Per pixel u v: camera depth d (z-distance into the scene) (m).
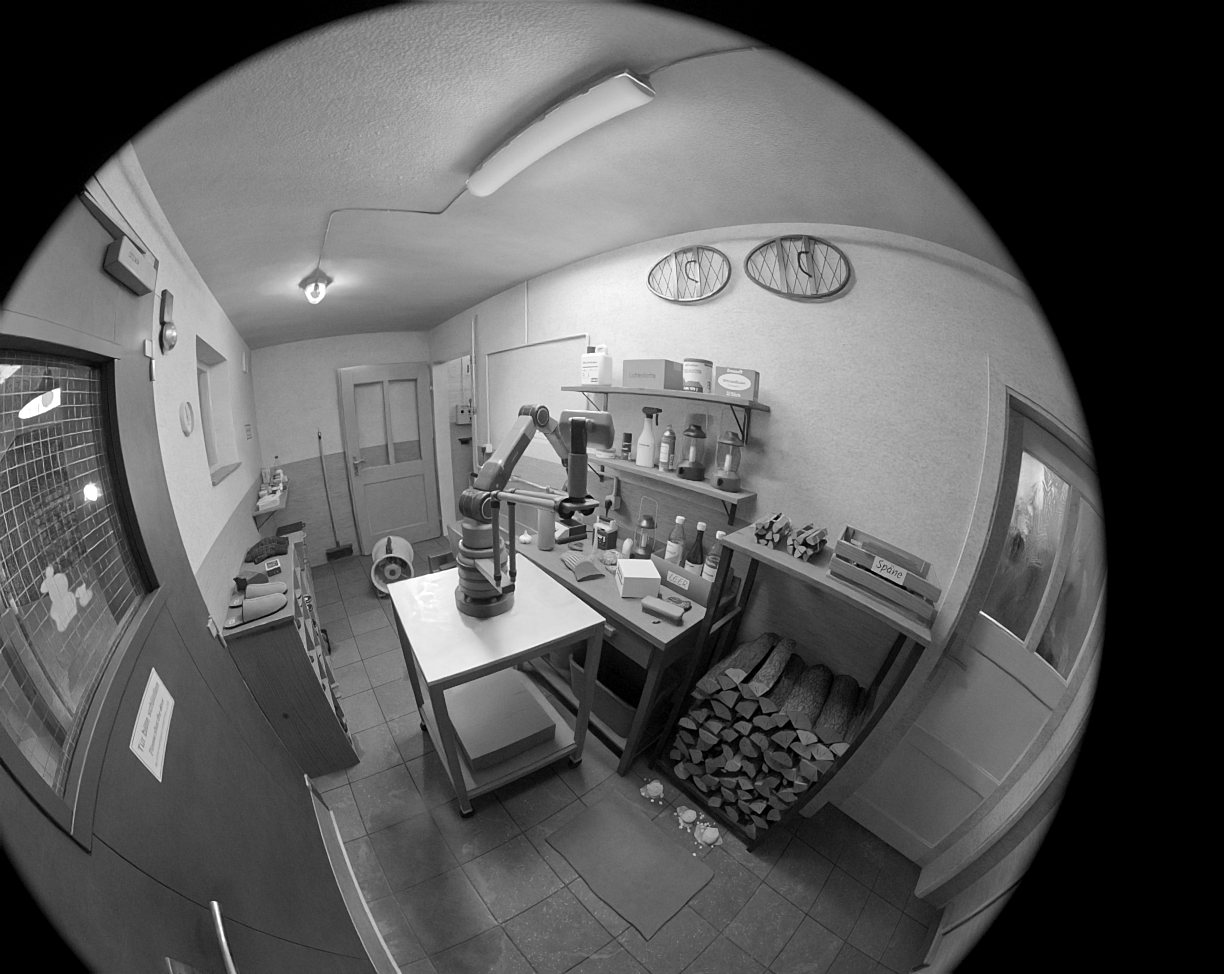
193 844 0.283
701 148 0.351
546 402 1.993
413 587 1.312
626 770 1.457
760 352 0.914
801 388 0.843
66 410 0.290
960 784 0.446
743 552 0.897
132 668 0.322
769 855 0.965
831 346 0.686
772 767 0.926
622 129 0.354
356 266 1.223
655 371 1.136
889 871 0.591
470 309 2.360
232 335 1.474
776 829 0.893
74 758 0.133
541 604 1.207
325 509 3.326
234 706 0.746
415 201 0.738
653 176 0.554
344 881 0.863
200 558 0.904
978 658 0.479
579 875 1.057
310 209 0.608
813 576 0.731
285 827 0.694
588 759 1.575
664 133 0.332
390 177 0.558
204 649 0.667
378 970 0.548
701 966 0.614
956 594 0.509
